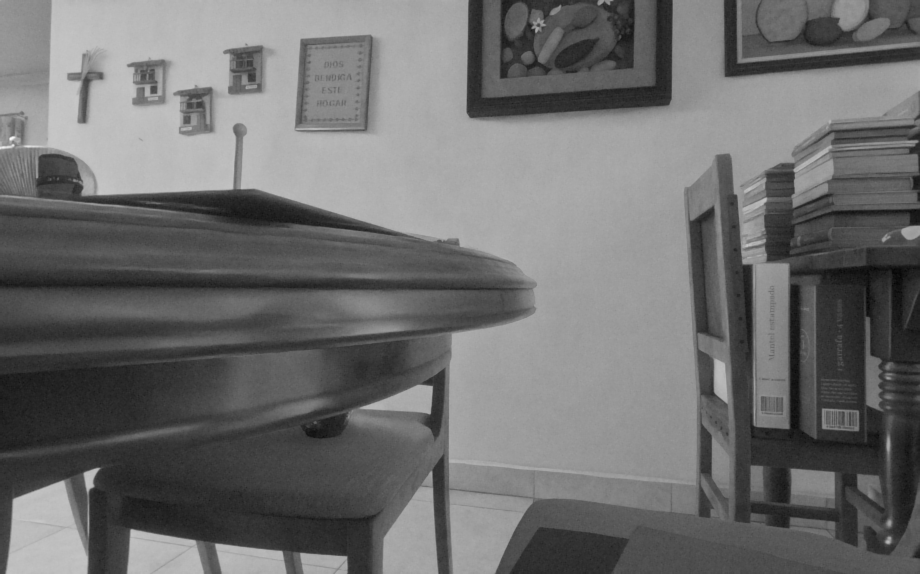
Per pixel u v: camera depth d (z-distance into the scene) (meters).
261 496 0.645
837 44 1.536
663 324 1.646
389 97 1.887
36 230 0.142
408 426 0.935
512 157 1.774
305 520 0.642
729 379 1.040
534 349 1.741
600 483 1.674
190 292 0.159
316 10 1.967
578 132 1.723
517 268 0.413
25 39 3.725
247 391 0.251
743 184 1.549
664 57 1.609
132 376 0.216
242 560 1.317
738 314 1.029
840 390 0.924
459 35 1.829
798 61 1.550
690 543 0.496
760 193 1.424
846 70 1.540
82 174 0.926
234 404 0.246
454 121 1.826
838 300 0.928
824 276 1.119
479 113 1.764
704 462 1.341
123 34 2.183
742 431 1.024
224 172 2.048
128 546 0.750
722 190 1.043
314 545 0.640
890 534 0.866
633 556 0.469
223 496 0.654
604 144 1.702
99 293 0.143
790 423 1.039
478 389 1.784
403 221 1.863
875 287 0.899
